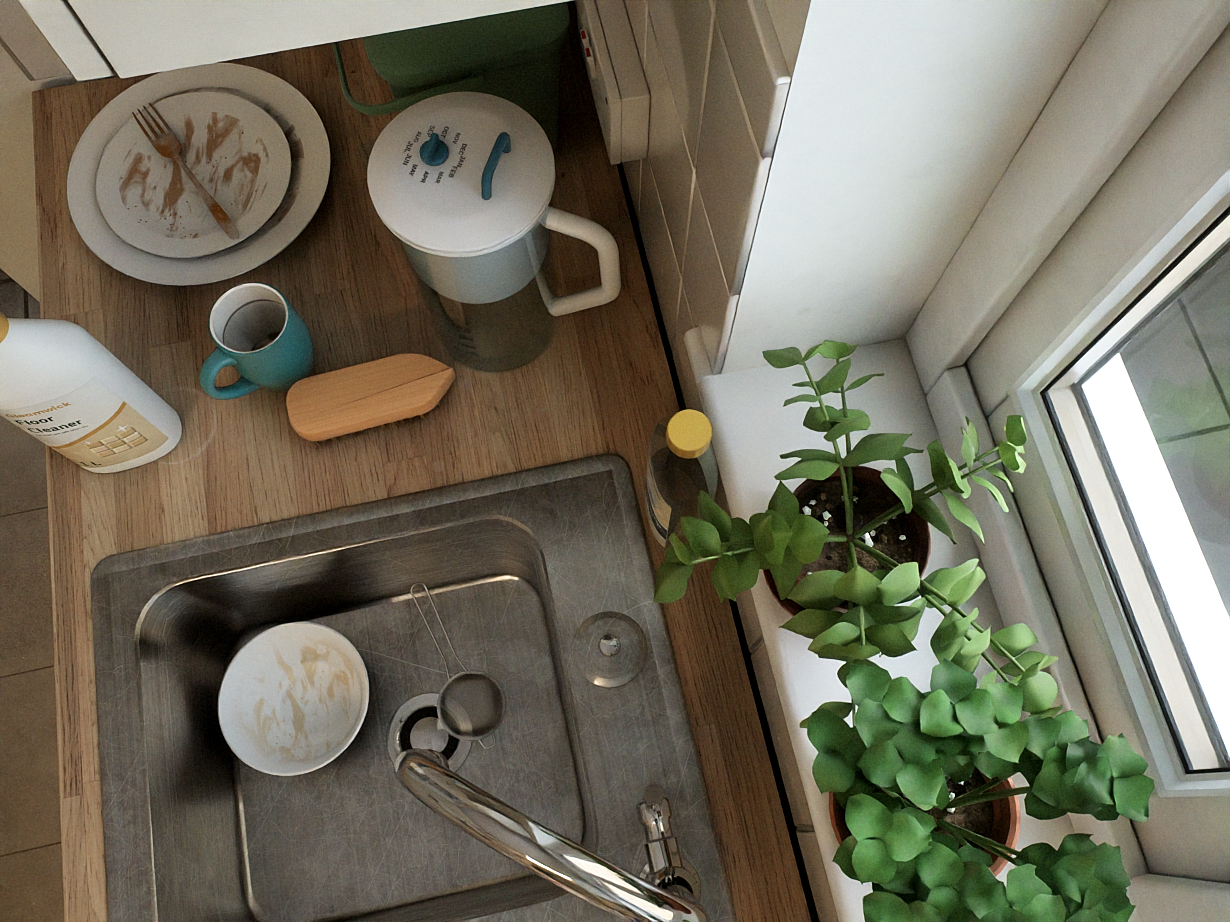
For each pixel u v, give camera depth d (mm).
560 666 954
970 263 662
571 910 829
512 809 523
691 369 892
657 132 817
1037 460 671
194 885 901
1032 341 642
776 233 607
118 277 1019
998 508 704
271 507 942
